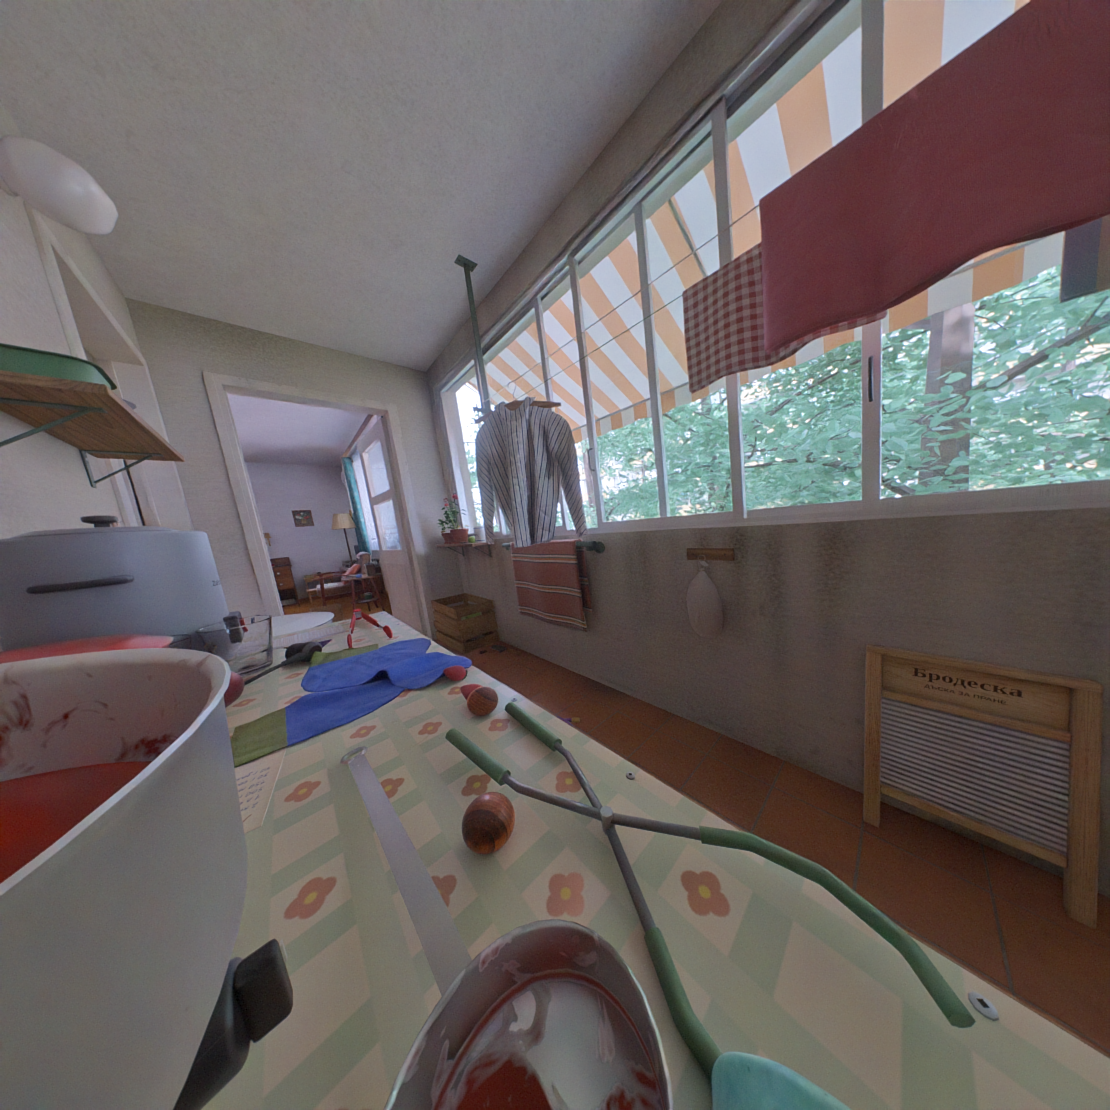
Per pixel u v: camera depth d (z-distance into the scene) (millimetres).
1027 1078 99
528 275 1508
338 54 851
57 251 954
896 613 790
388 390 2358
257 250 1384
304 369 2029
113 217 835
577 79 942
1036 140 417
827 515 867
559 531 1709
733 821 864
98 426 707
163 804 70
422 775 248
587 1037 109
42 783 145
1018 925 610
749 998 120
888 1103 97
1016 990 532
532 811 208
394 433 2378
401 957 141
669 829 175
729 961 131
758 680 1067
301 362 2019
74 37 785
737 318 800
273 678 462
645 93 987
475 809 185
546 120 1031
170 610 452
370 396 2279
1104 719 606
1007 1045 105
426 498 2553
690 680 1261
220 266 1444
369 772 240
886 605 801
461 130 1036
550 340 2108
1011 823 665
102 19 763
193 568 484
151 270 1432
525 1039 111
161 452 915
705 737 1193
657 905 152
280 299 1666
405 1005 127
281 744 300
